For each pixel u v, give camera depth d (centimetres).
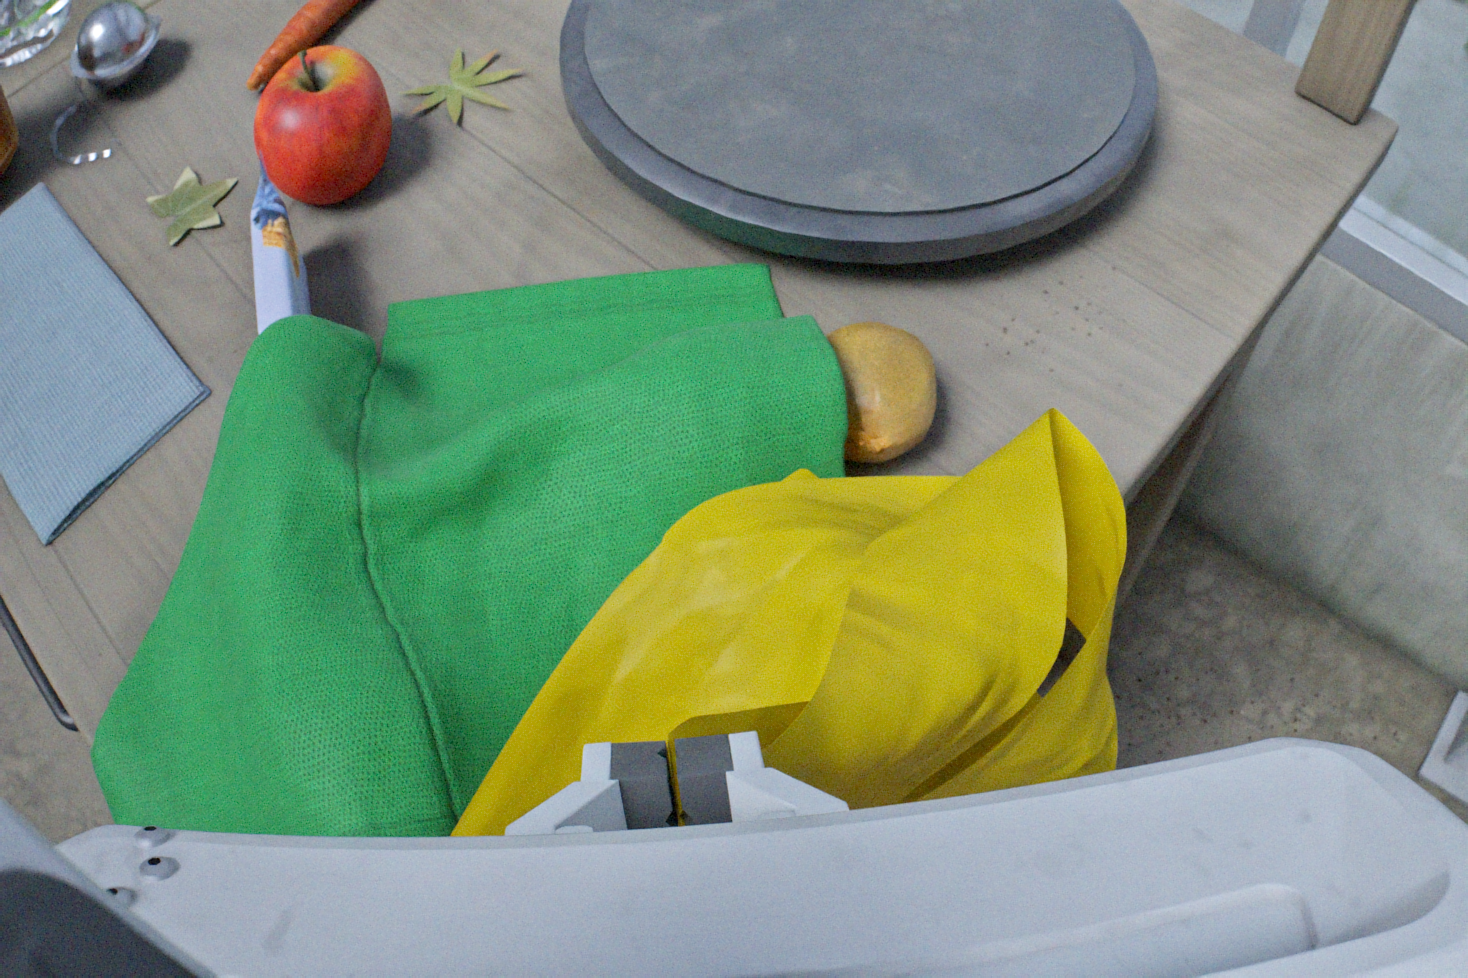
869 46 53.4
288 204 47.6
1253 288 53.1
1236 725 124.7
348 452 34.5
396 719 28.7
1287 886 13.1
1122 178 52.2
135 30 48.9
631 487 36.7
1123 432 46.6
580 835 14.6
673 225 50.2
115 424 38.1
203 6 56.2
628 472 36.7
